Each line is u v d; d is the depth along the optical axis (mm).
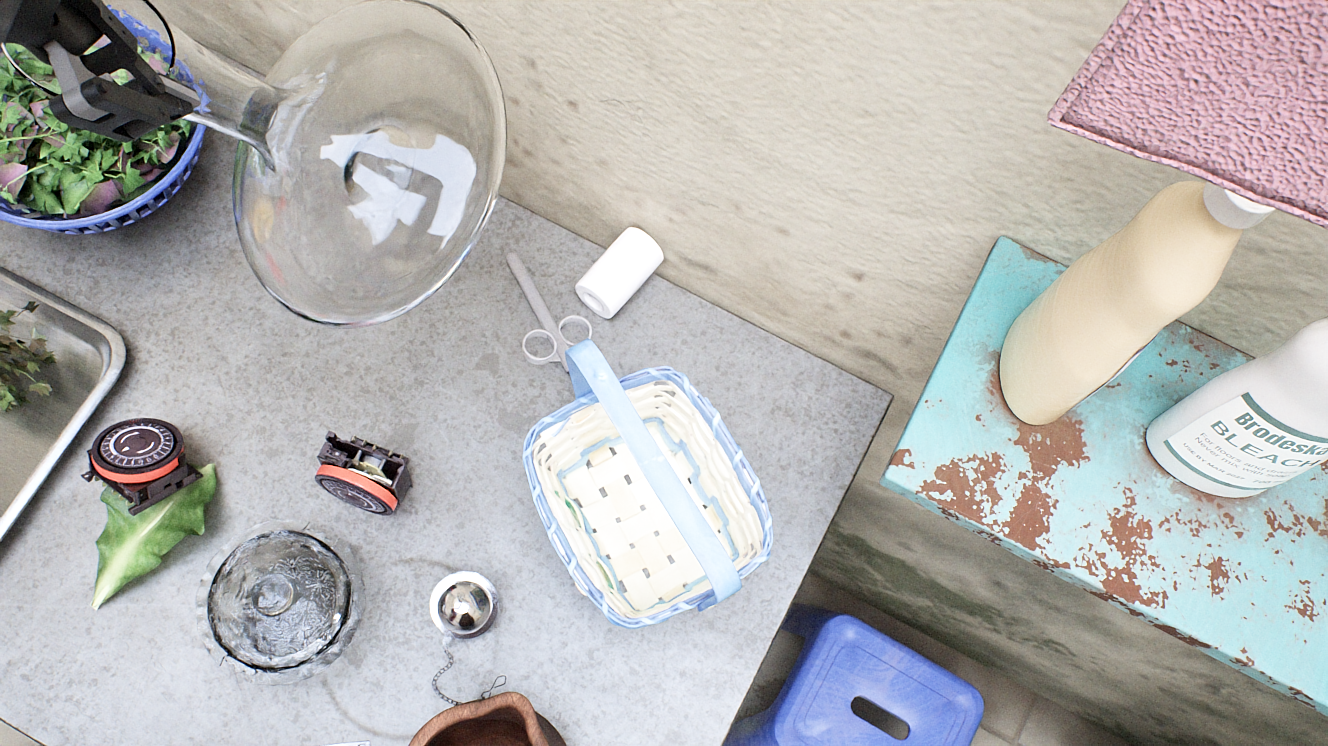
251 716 974
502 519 1039
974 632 1657
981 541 1357
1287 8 379
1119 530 769
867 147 832
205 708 975
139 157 1051
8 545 1011
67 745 960
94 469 1007
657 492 816
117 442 986
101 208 1045
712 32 807
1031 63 687
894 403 1161
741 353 1101
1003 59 695
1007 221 825
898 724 1740
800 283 1047
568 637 1007
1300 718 1337
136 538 1006
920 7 692
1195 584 760
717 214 1015
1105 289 663
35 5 513
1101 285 668
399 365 1081
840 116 817
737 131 894
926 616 1703
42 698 971
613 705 991
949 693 1502
